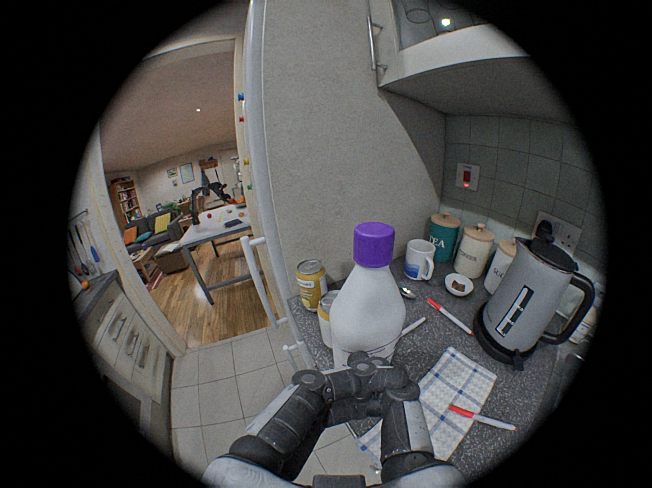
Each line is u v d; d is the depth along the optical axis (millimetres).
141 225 2473
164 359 789
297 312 404
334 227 431
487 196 435
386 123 378
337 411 97
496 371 206
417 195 531
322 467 475
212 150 4390
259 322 1432
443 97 317
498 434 105
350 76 287
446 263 548
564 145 164
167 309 1440
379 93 333
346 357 182
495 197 411
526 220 335
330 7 171
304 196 365
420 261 450
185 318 1373
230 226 1447
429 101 369
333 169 370
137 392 363
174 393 690
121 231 2459
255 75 229
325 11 176
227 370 982
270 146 290
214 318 1428
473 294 403
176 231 2703
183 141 2742
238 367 1021
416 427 61
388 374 105
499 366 212
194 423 557
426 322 351
